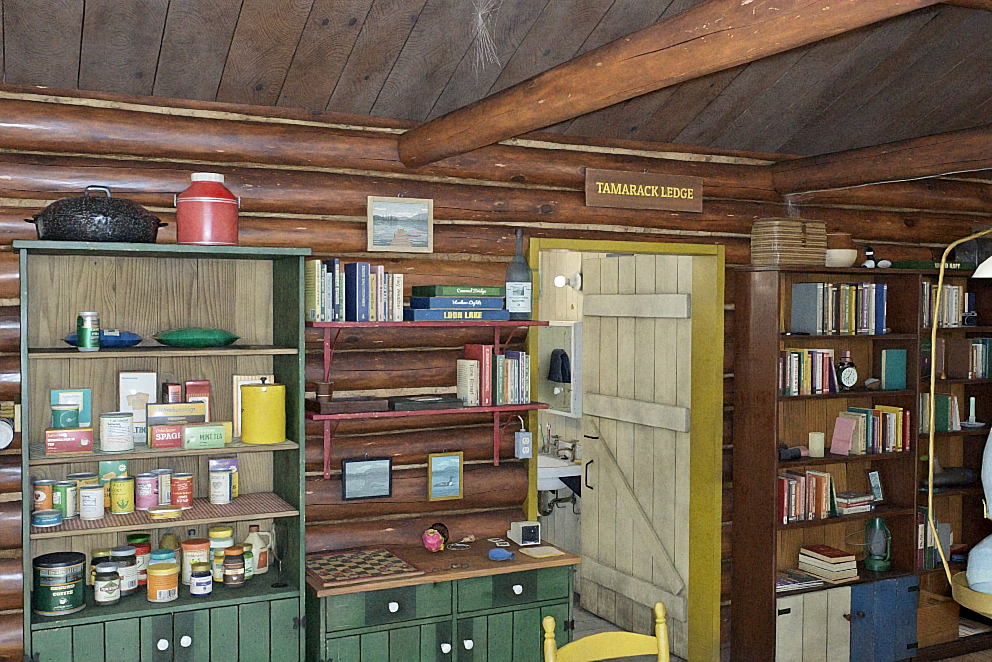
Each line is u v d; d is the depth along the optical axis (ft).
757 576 14.544
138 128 11.150
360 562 11.817
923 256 16.786
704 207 14.721
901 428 15.512
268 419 10.725
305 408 11.928
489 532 13.261
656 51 7.510
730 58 6.919
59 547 10.810
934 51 13.374
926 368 16.028
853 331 14.983
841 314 14.807
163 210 11.428
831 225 15.836
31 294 10.612
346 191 12.240
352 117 12.295
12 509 10.738
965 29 13.002
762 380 14.411
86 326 9.901
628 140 14.115
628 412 17.013
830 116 14.535
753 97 13.642
